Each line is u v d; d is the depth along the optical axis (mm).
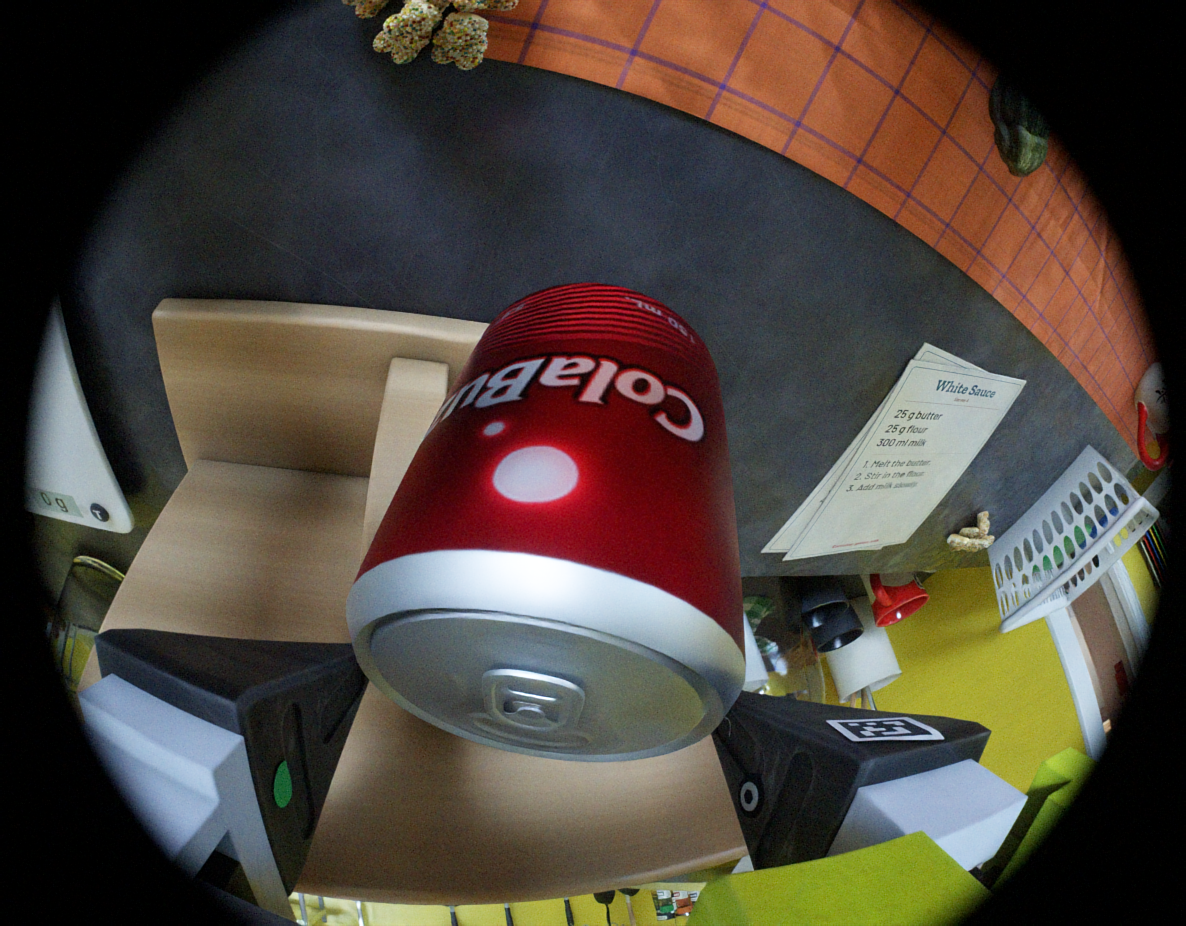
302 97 115
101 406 179
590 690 71
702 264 201
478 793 122
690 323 225
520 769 133
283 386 193
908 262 207
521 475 69
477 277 191
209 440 204
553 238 183
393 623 67
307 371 191
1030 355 268
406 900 87
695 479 81
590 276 199
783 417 282
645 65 132
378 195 155
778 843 61
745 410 273
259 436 210
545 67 129
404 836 102
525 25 115
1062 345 261
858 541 418
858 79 133
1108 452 431
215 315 158
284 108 116
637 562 63
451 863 100
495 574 59
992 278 214
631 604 60
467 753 133
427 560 62
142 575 135
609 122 149
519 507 65
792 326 233
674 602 62
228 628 137
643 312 110
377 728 130
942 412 298
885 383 272
